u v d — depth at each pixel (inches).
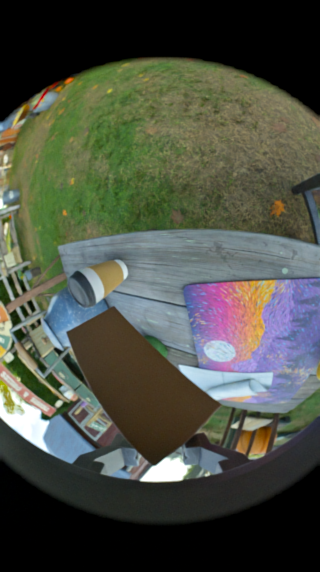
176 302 10.10
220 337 9.46
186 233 7.49
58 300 11.71
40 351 40.00
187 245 7.80
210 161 18.83
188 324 10.52
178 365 13.92
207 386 13.17
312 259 4.49
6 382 30.36
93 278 8.00
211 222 25.18
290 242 4.91
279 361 7.71
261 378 9.12
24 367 174.42
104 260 11.80
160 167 23.43
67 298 12.02
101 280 8.39
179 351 12.65
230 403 13.48
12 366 158.08
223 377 11.25
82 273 7.65
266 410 11.15
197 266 8.10
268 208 18.36
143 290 11.13
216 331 9.40
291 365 7.24
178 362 13.63
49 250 66.98
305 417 31.12
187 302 9.48
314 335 5.55
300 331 6.11
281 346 7.22
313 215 11.11
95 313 13.27
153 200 28.16
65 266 16.48
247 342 8.51
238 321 8.21
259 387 9.21
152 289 10.62
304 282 5.11
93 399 60.73
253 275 6.69
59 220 49.09
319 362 5.24
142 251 9.46
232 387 10.50
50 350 41.59
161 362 3.09
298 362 6.81
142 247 9.31
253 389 9.66
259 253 6.04
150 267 9.77
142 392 2.50
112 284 9.35
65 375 46.55
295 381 7.45
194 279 8.59
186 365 13.25
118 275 9.79
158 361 3.11
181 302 9.88
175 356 13.33
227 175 19.01
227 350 9.69
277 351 7.52
